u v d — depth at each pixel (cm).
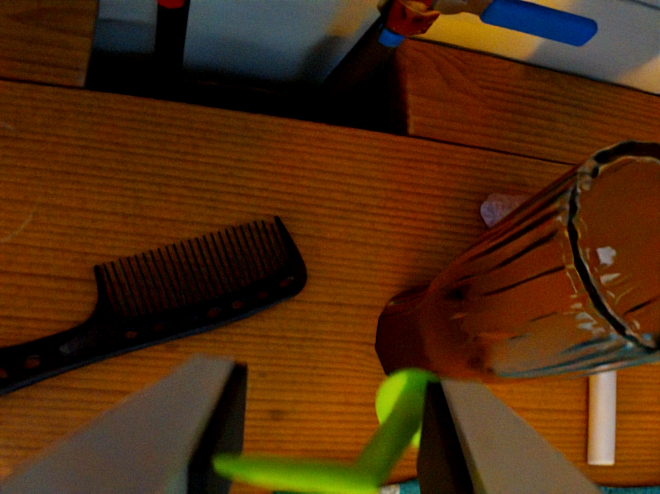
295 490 39.4
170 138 42.9
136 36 50.8
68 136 41.1
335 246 44.1
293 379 41.1
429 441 9.6
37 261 38.7
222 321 40.3
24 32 42.0
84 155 41.1
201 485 7.4
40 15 42.6
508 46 51.3
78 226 39.9
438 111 49.1
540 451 7.9
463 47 51.7
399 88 50.1
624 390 47.4
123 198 41.1
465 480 7.5
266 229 42.8
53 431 36.6
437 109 49.1
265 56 53.4
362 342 42.9
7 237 38.6
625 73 53.9
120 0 46.7
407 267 45.1
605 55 51.7
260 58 53.7
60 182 40.3
